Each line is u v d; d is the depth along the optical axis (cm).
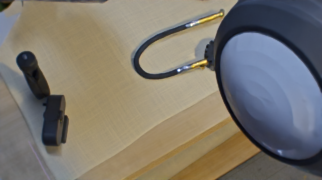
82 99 87.6
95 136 83.9
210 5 98.8
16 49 93.2
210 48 89.9
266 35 19.8
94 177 80.2
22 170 80.7
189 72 90.6
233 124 150.2
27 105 87.0
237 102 22.3
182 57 92.3
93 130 84.5
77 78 89.9
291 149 21.2
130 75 90.2
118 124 85.1
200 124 85.2
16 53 92.8
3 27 95.8
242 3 21.2
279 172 173.7
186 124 85.2
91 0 55.4
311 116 19.2
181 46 93.6
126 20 96.8
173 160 143.8
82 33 95.2
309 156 21.0
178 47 93.5
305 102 19.1
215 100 87.6
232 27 21.4
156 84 89.3
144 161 81.6
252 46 20.4
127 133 84.2
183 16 97.3
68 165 81.2
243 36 20.9
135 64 90.2
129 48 93.3
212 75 90.3
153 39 92.5
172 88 88.8
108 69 90.9
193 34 95.1
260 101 20.6
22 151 82.5
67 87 88.9
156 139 83.7
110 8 98.4
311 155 20.8
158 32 95.3
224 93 24.5
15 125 85.0
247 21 20.5
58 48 93.3
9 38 94.6
